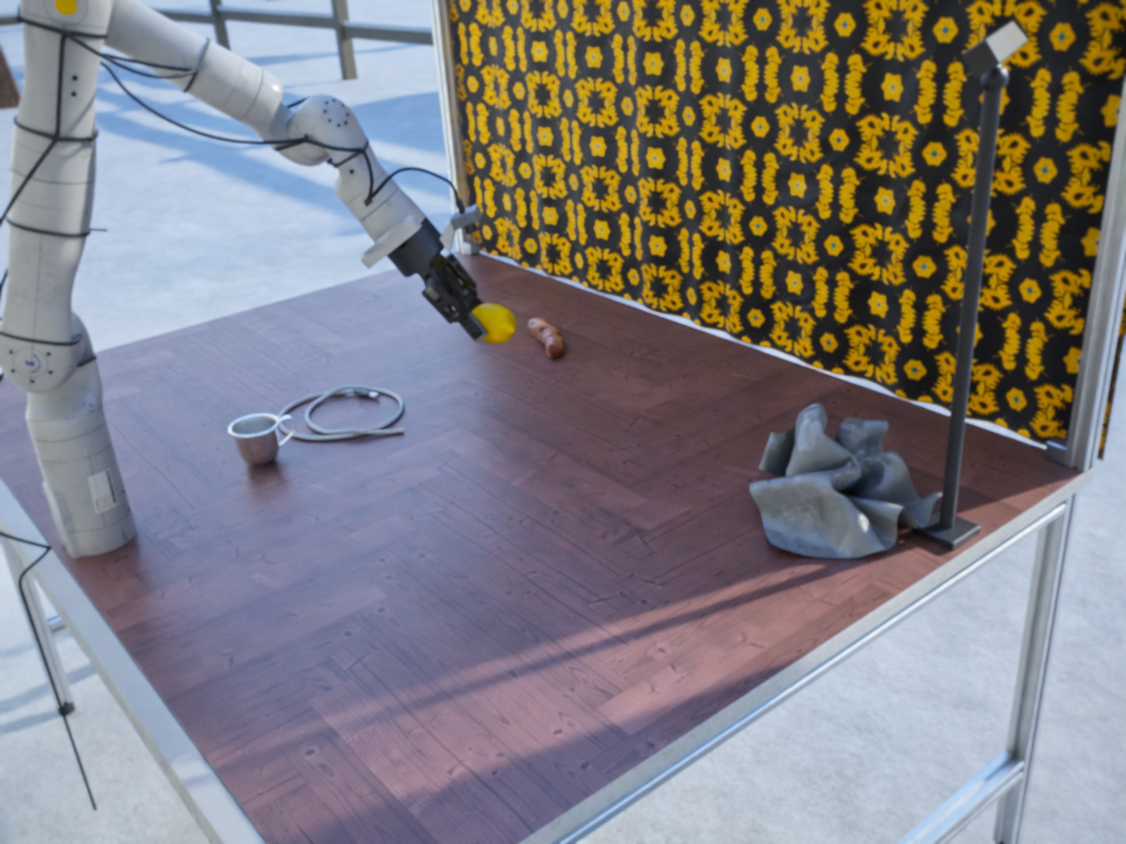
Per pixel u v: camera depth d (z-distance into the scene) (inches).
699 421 67.13
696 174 76.55
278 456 66.42
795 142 68.85
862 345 70.18
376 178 54.52
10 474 66.48
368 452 66.15
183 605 52.70
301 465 65.15
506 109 91.46
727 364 74.73
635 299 86.85
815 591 50.51
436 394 73.25
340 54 385.36
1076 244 56.42
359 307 90.01
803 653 46.55
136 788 82.48
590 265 89.37
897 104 62.33
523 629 49.30
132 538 58.70
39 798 82.17
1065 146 55.20
